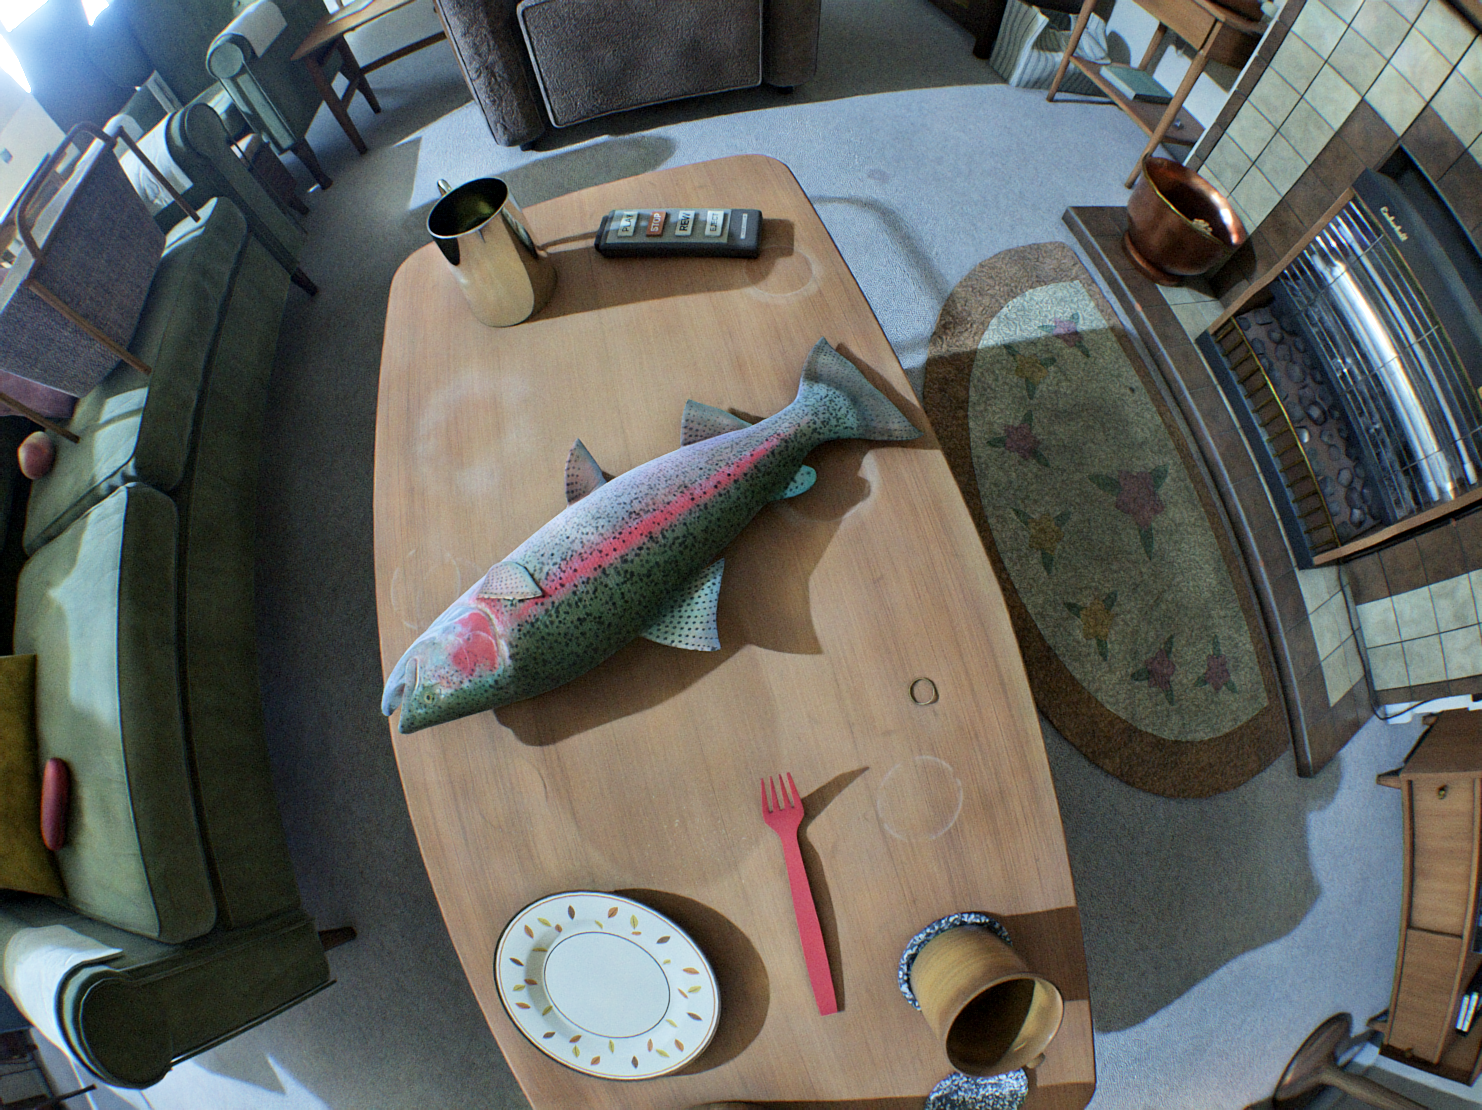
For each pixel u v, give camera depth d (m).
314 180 1.203
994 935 0.298
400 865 0.703
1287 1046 0.497
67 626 0.364
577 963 0.313
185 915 0.320
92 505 0.449
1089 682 0.772
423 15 1.589
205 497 0.606
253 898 0.461
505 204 0.367
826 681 0.379
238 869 0.461
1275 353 0.756
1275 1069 0.480
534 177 1.113
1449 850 0.400
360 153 1.208
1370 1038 0.417
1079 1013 0.293
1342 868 0.625
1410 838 0.520
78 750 0.318
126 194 0.386
